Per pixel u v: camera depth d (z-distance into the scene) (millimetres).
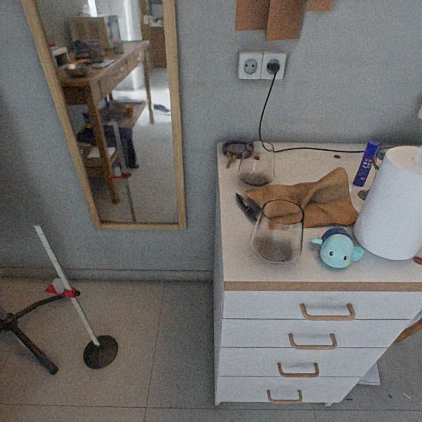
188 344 1153
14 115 903
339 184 625
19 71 820
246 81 830
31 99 870
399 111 877
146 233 1225
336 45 767
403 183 442
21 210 1154
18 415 951
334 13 721
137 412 960
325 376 771
